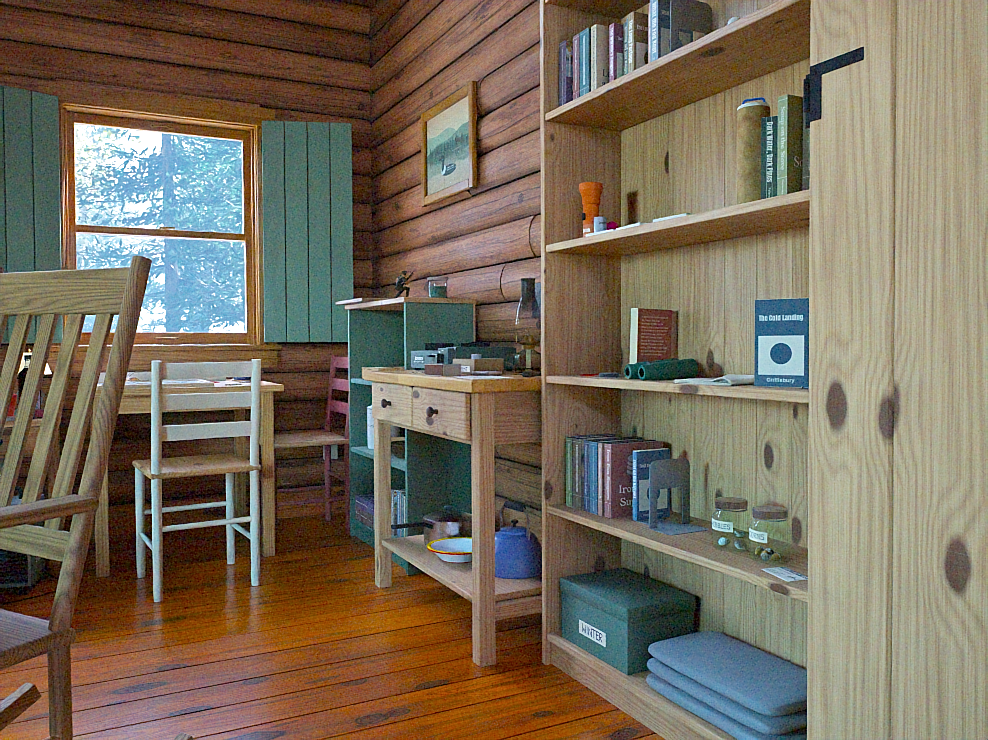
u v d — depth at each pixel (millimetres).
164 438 2845
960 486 841
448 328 3218
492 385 2230
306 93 4238
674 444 2159
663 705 1821
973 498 829
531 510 2967
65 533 1406
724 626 2003
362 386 3811
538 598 2354
